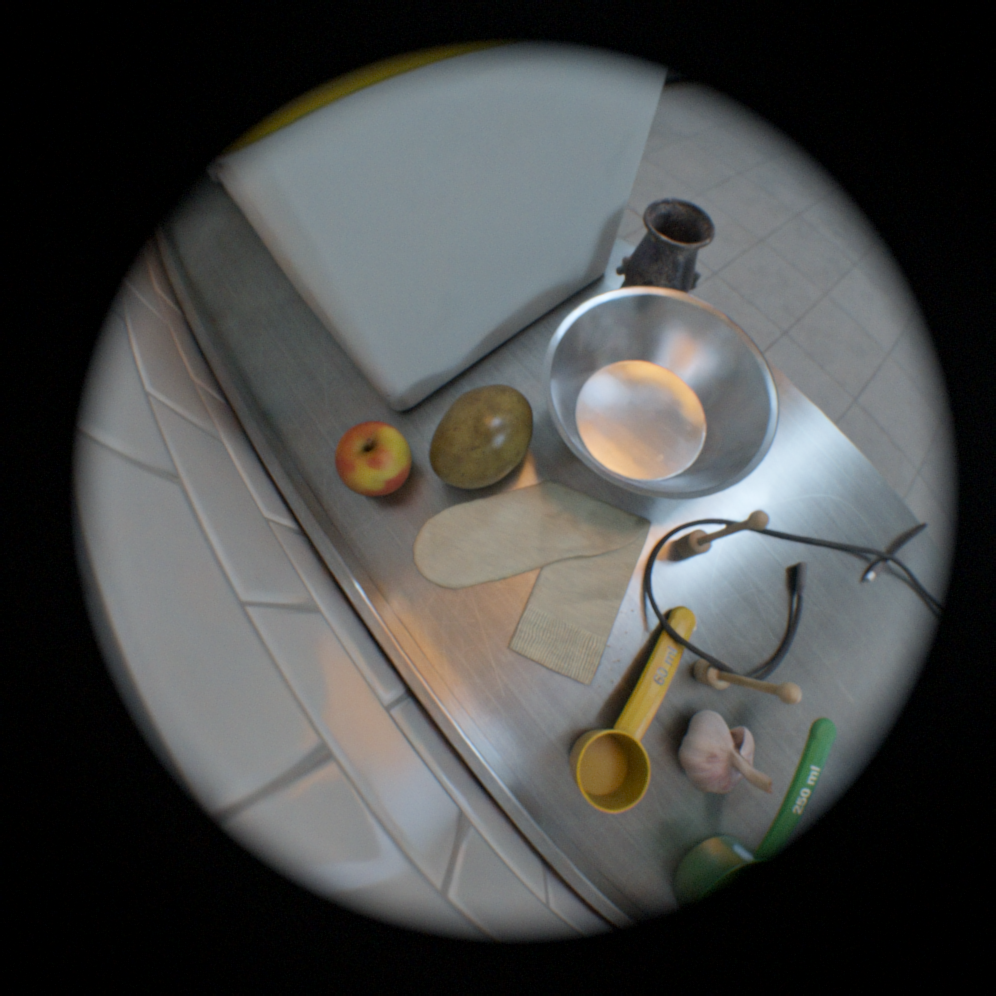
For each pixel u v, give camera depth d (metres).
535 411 0.361
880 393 1.076
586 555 0.314
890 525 0.326
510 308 0.341
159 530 0.141
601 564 0.317
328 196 0.162
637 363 0.374
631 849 0.255
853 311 1.172
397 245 0.212
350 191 0.168
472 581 0.314
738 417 0.321
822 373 1.093
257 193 0.144
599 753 0.272
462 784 0.230
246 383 0.374
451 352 0.333
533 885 0.196
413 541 0.326
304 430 0.357
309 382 0.373
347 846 0.113
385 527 0.330
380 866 0.117
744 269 1.213
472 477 0.293
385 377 0.301
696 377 0.357
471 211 0.226
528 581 0.316
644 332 0.353
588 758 0.270
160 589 0.121
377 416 0.361
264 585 0.193
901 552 0.318
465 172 0.201
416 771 0.194
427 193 0.196
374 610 0.272
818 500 0.334
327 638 0.218
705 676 0.275
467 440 0.280
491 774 0.240
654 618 0.306
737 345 0.318
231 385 0.328
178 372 0.267
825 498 0.335
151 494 0.150
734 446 0.311
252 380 0.375
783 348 1.118
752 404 0.310
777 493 0.336
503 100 0.175
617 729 0.259
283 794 0.108
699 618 0.306
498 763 0.259
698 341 0.341
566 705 0.288
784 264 1.227
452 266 0.254
